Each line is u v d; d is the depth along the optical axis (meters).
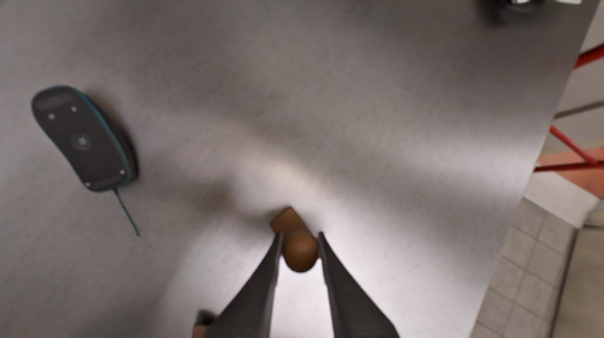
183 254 0.177
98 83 0.187
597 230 1.175
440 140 0.215
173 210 0.181
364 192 0.200
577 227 1.228
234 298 0.087
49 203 0.172
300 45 0.212
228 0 0.209
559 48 0.244
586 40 0.502
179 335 0.170
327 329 0.182
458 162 0.214
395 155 0.208
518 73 0.234
